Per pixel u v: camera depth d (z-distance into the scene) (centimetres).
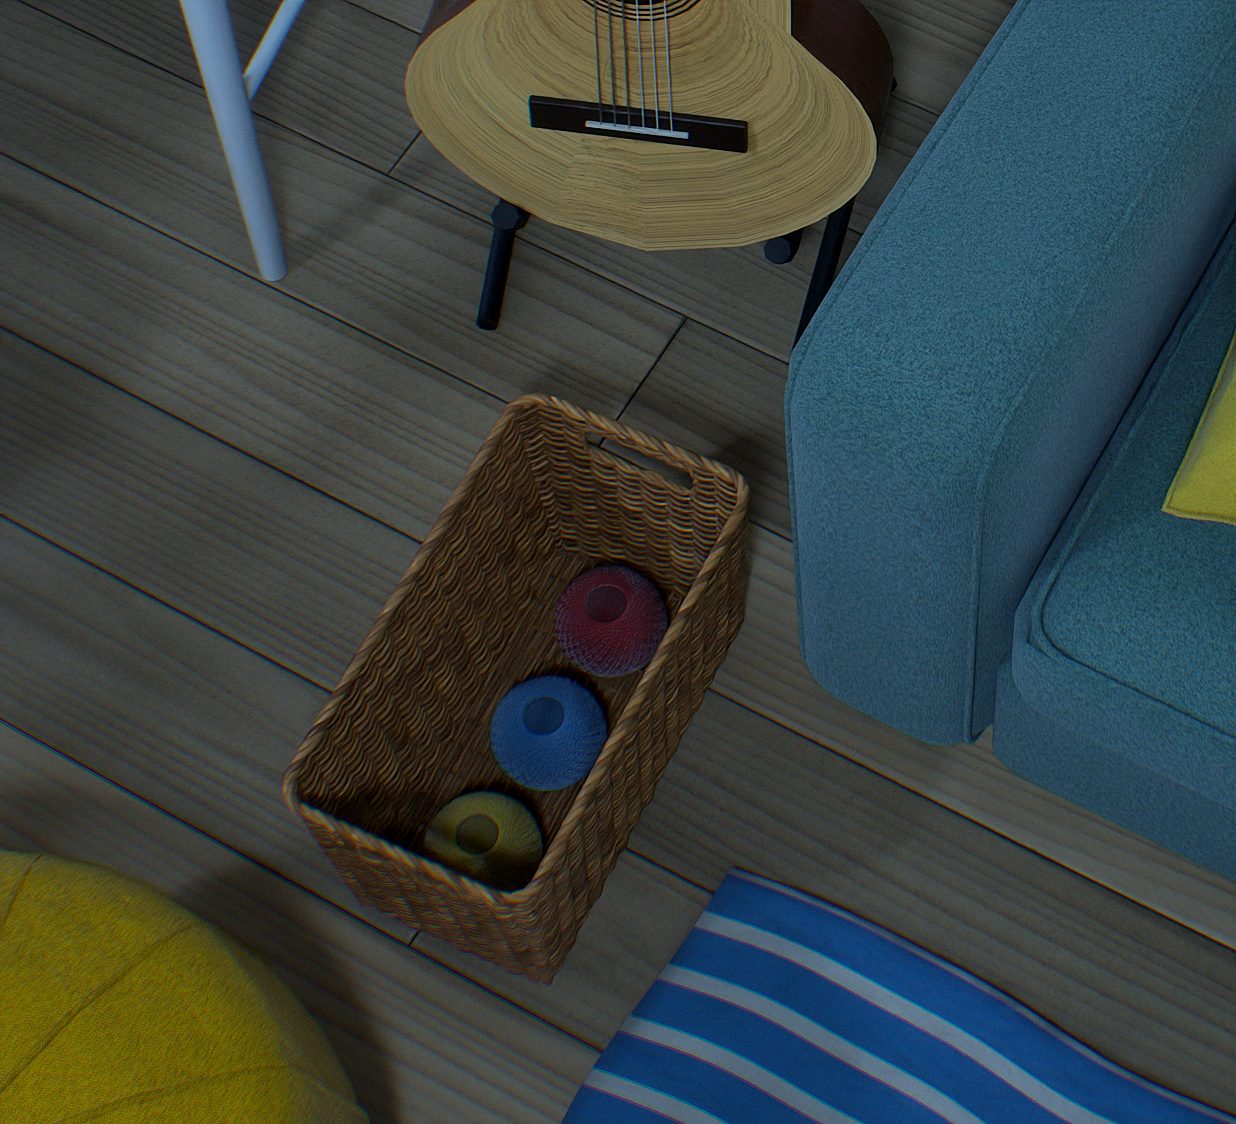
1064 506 185.7
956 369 166.7
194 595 222.0
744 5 211.2
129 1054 167.1
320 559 224.1
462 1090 200.6
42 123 247.3
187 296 237.6
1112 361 180.9
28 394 231.8
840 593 185.0
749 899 208.3
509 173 227.2
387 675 200.8
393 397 232.7
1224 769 174.8
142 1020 168.8
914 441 166.1
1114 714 176.4
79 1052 166.7
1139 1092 200.8
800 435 170.9
